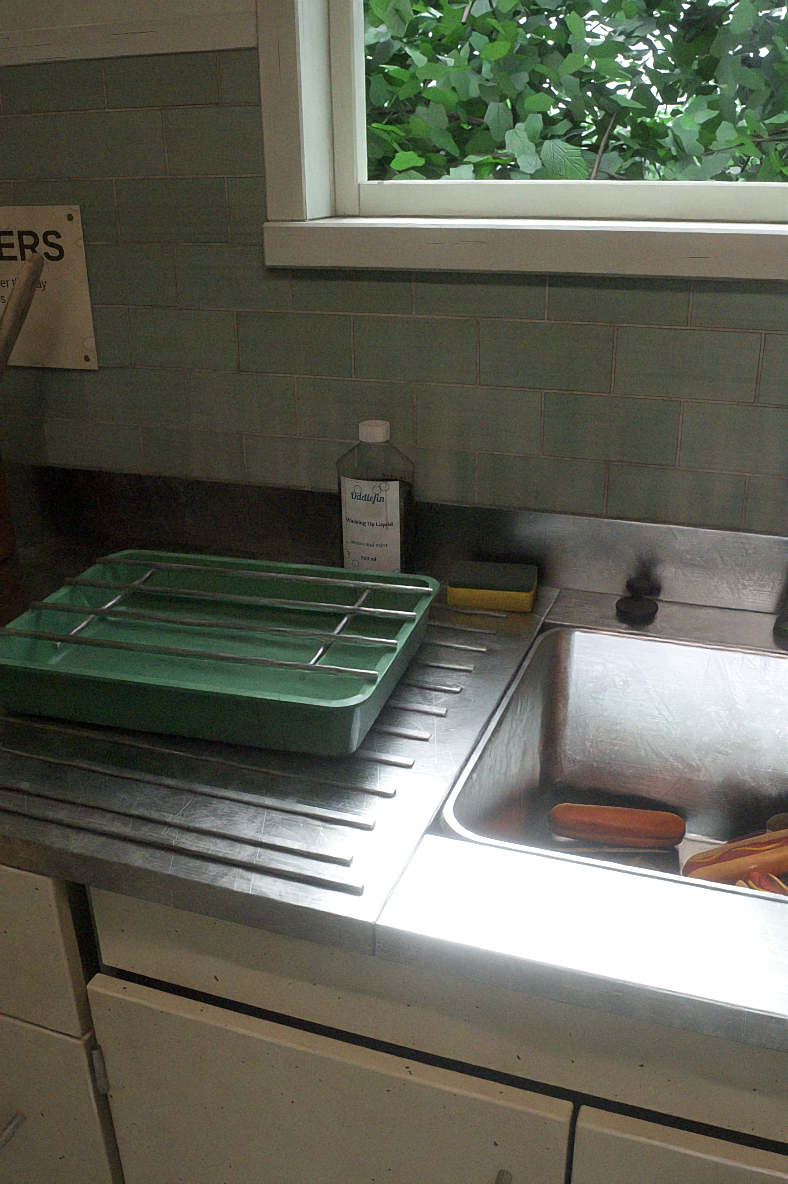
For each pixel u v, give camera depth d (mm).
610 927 687
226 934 777
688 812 1152
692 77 2285
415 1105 748
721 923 688
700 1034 664
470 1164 753
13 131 1247
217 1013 798
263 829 793
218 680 1000
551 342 1128
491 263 1099
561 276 1098
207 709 883
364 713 878
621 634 1102
